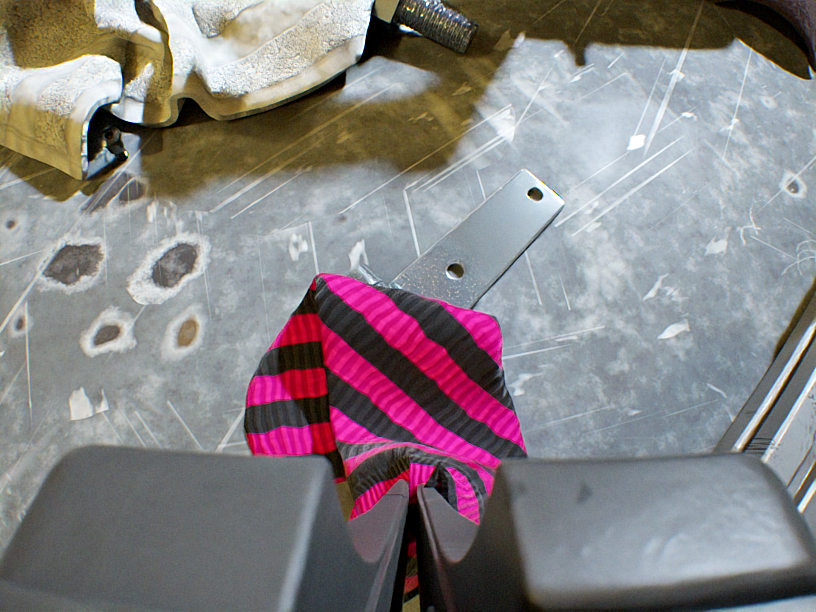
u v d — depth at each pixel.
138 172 0.230
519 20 0.269
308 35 0.235
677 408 0.207
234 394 0.201
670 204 0.237
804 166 0.251
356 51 0.237
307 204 0.228
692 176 0.243
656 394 0.209
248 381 0.203
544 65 0.259
